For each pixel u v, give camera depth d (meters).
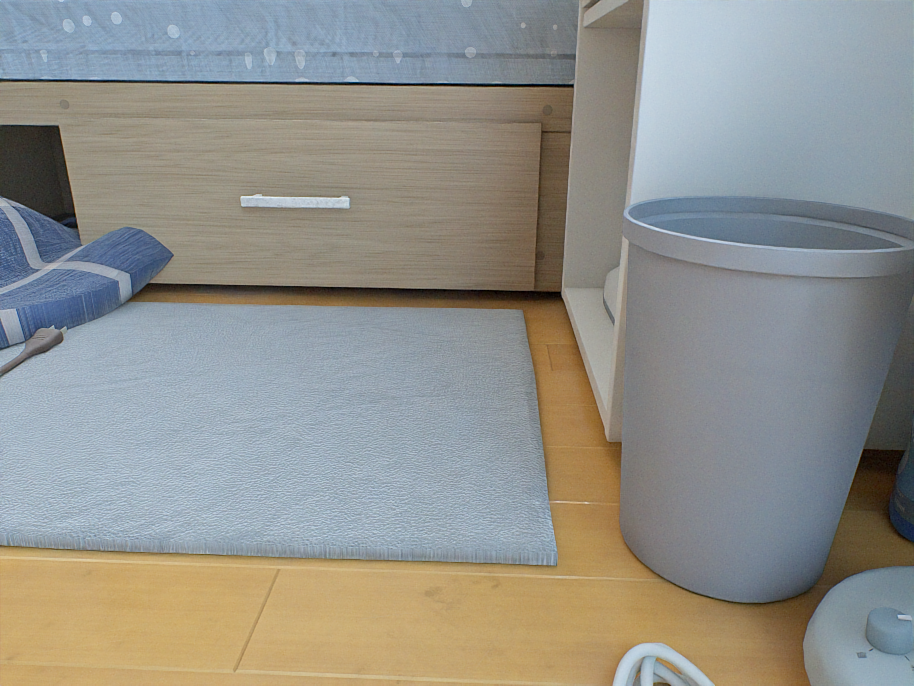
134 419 0.554
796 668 0.335
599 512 0.455
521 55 0.793
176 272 0.883
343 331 0.753
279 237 0.862
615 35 0.731
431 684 0.324
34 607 0.369
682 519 0.370
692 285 0.324
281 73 0.810
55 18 0.797
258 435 0.532
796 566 0.367
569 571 0.400
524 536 0.417
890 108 0.416
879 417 0.487
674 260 0.328
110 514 0.433
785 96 0.416
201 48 0.803
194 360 0.672
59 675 0.327
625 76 0.744
